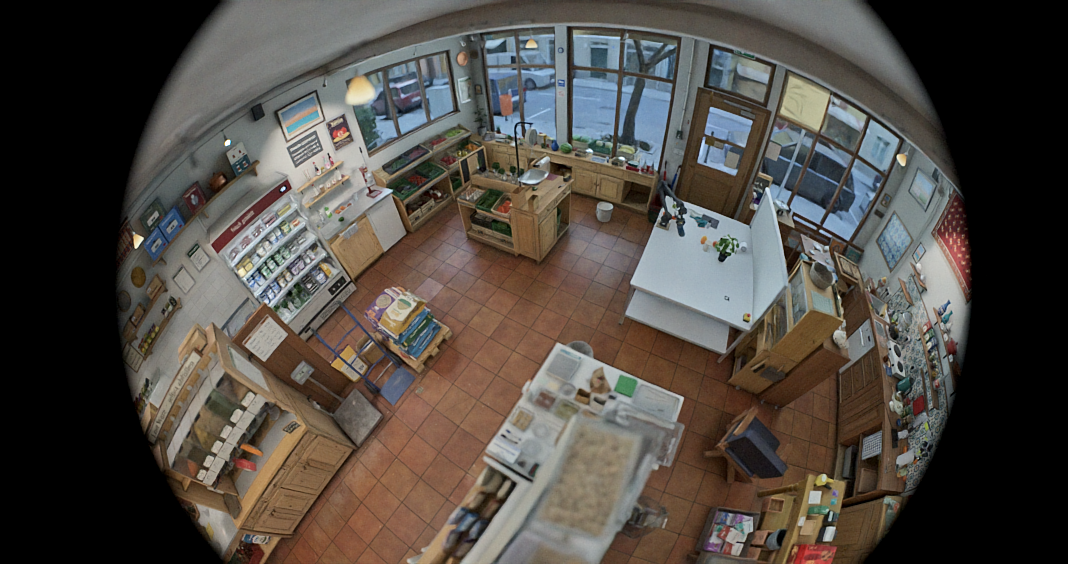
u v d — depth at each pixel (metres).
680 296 2.551
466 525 1.214
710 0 0.671
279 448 1.417
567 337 3.144
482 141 5.227
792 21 0.478
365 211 3.537
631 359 2.921
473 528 1.205
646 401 2.016
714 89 3.075
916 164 1.316
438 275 3.844
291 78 1.951
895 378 1.348
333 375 2.499
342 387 2.649
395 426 2.451
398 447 2.304
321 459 1.774
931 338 0.958
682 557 1.497
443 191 5.093
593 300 3.473
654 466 1.670
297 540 1.351
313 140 2.802
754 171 3.487
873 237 2.555
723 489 1.874
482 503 1.418
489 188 4.000
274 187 2.119
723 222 3.327
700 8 0.835
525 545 0.894
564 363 2.217
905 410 1.016
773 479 1.800
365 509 1.816
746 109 2.949
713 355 2.861
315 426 1.780
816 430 2.002
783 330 2.053
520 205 3.301
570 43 3.615
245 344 1.490
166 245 1.163
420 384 2.783
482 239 4.203
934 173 0.914
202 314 1.902
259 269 2.608
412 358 2.840
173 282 1.415
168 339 1.351
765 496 1.704
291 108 2.270
